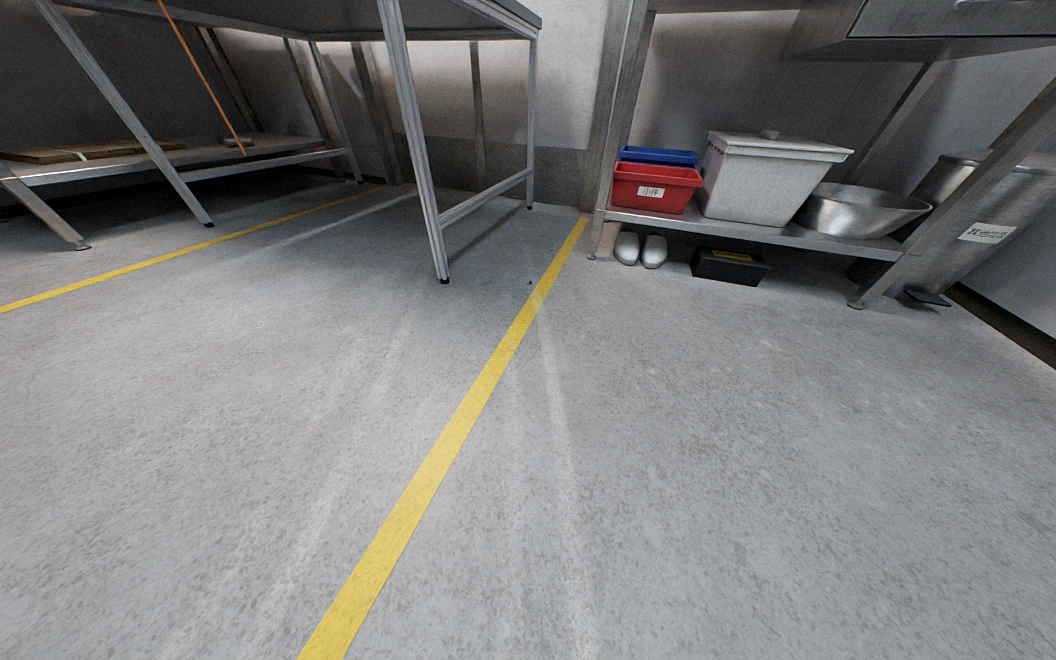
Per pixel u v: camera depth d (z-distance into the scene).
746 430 0.558
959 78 0.909
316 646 0.325
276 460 0.485
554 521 0.428
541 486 0.466
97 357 0.650
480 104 1.480
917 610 0.365
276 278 0.939
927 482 0.491
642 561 0.395
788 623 0.352
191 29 1.631
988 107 0.923
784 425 0.570
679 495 0.462
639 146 1.310
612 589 0.371
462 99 1.499
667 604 0.362
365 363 0.662
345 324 0.769
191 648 0.321
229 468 0.472
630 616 0.352
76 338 0.695
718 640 0.339
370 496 0.447
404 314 0.811
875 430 0.568
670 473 0.489
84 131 1.397
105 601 0.348
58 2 1.195
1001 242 0.799
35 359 0.639
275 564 0.380
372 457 0.494
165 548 0.389
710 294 0.950
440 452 0.504
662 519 0.435
